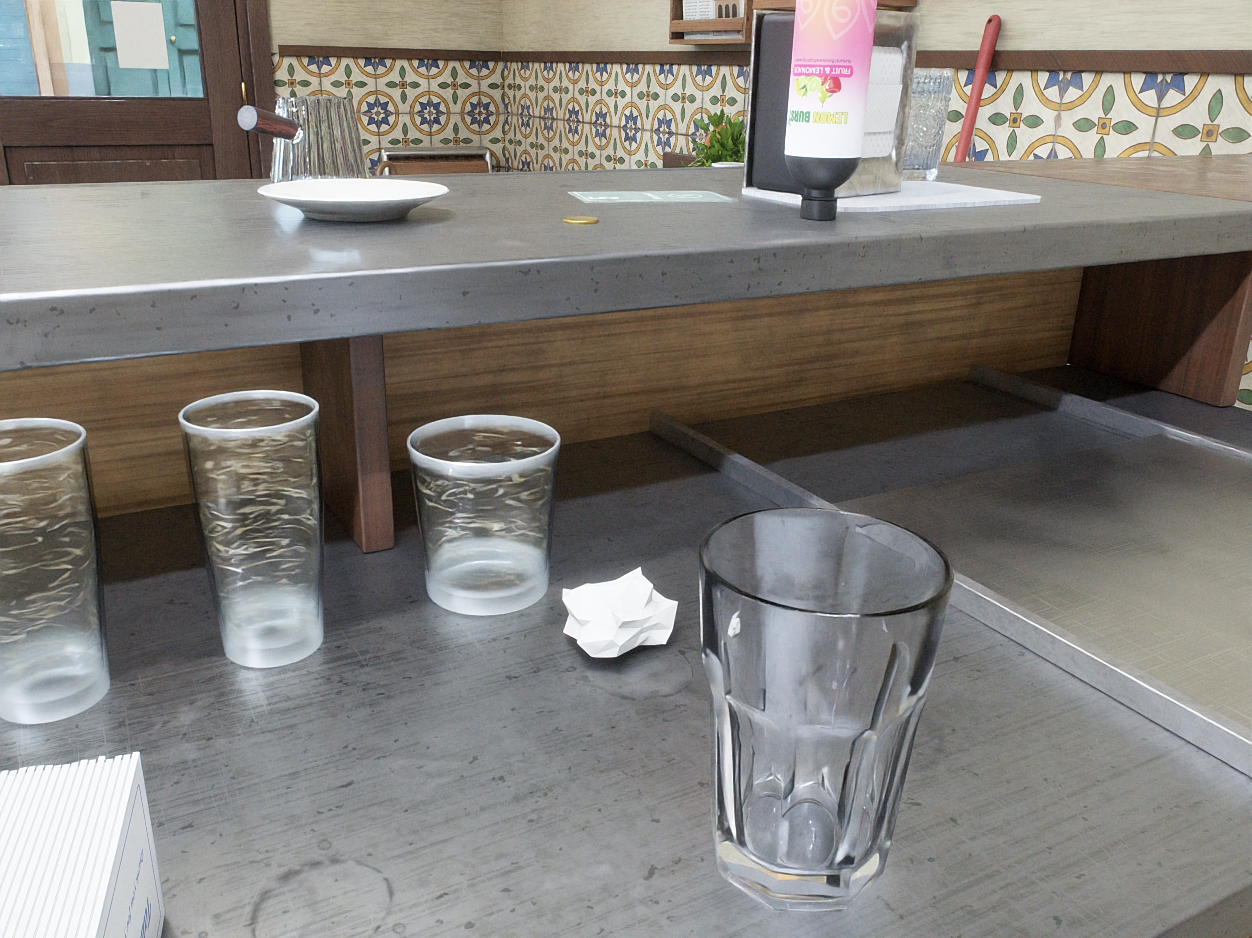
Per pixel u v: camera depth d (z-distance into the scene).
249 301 0.511
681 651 0.541
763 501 0.732
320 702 0.491
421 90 3.932
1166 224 0.826
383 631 0.553
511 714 0.485
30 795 0.323
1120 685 0.504
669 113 3.092
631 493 0.740
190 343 0.504
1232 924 0.397
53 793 0.324
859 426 0.892
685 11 2.846
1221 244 0.868
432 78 3.937
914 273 0.715
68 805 0.319
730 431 0.872
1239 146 1.674
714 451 0.787
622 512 0.708
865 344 0.956
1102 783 0.447
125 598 0.581
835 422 0.901
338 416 0.641
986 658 0.541
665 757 0.458
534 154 3.931
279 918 0.367
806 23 0.700
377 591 0.595
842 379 0.957
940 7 2.155
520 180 0.963
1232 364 0.950
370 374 0.604
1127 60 1.804
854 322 0.942
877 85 0.836
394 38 3.827
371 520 0.634
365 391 0.606
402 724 0.476
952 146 2.183
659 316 0.840
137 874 0.326
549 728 0.476
